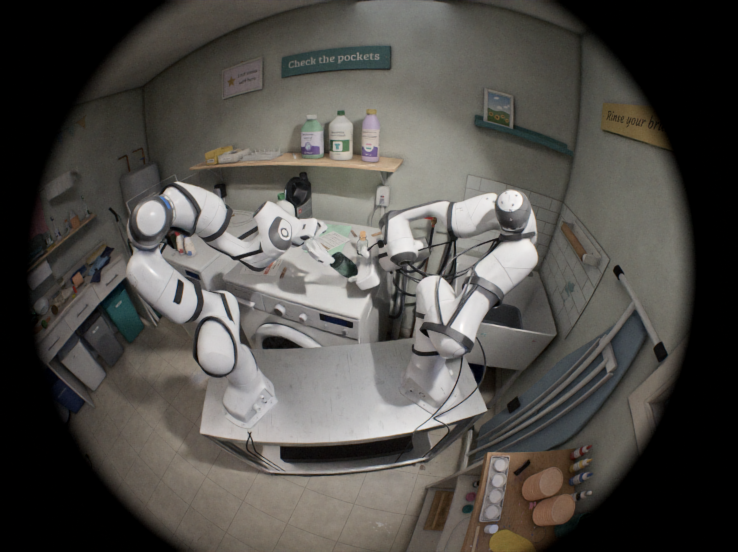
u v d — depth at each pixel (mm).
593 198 766
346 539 802
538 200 1164
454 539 475
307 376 862
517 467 501
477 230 691
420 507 978
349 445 1157
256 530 770
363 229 1491
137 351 1701
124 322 1667
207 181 1831
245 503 920
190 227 516
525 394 960
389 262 931
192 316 508
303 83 1193
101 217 1473
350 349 967
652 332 286
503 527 336
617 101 414
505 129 957
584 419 480
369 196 1520
